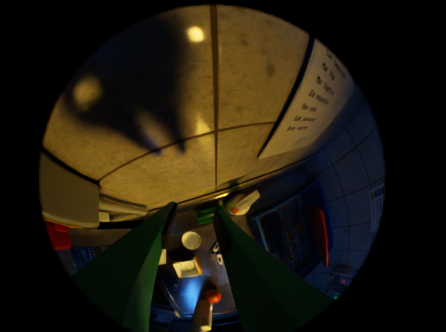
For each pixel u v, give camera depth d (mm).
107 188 113
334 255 206
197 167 160
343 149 203
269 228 426
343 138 184
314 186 428
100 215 165
